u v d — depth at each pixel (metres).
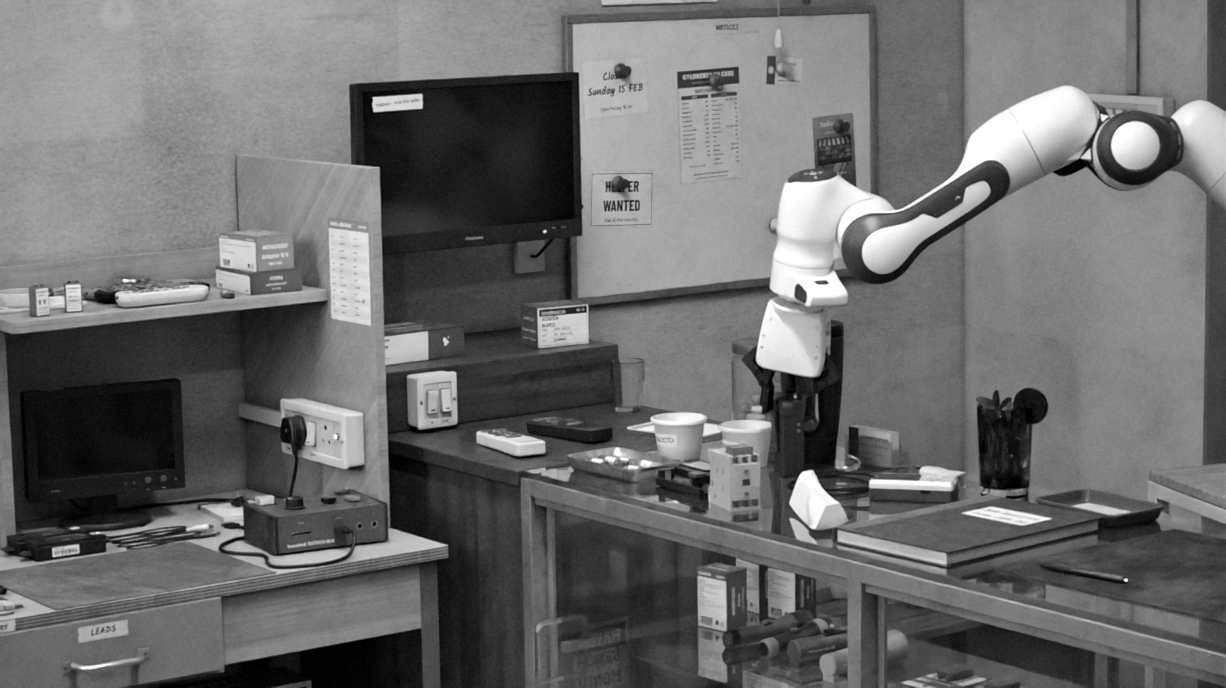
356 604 4.051
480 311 4.840
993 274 5.467
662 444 4.122
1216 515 3.807
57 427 4.240
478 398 4.494
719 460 3.767
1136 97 5.050
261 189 4.442
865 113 5.310
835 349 4.014
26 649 3.715
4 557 4.086
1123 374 5.203
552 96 4.621
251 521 4.134
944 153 5.466
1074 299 5.289
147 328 4.453
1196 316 5.035
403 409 4.409
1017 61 5.347
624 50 4.947
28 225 4.307
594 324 4.993
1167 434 5.125
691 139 5.060
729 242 5.142
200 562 4.024
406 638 4.393
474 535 4.195
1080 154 3.832
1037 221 5.350
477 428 4.434
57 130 4.318
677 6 5.026
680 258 5.077
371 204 4.167
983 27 5.415
